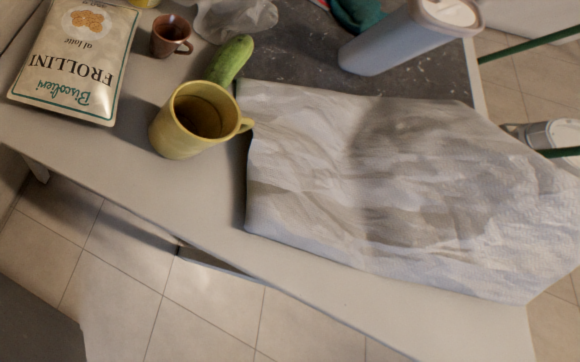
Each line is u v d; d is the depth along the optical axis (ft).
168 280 2.989
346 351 2.686
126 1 1.597
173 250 3.120
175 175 1.130
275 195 0.997
